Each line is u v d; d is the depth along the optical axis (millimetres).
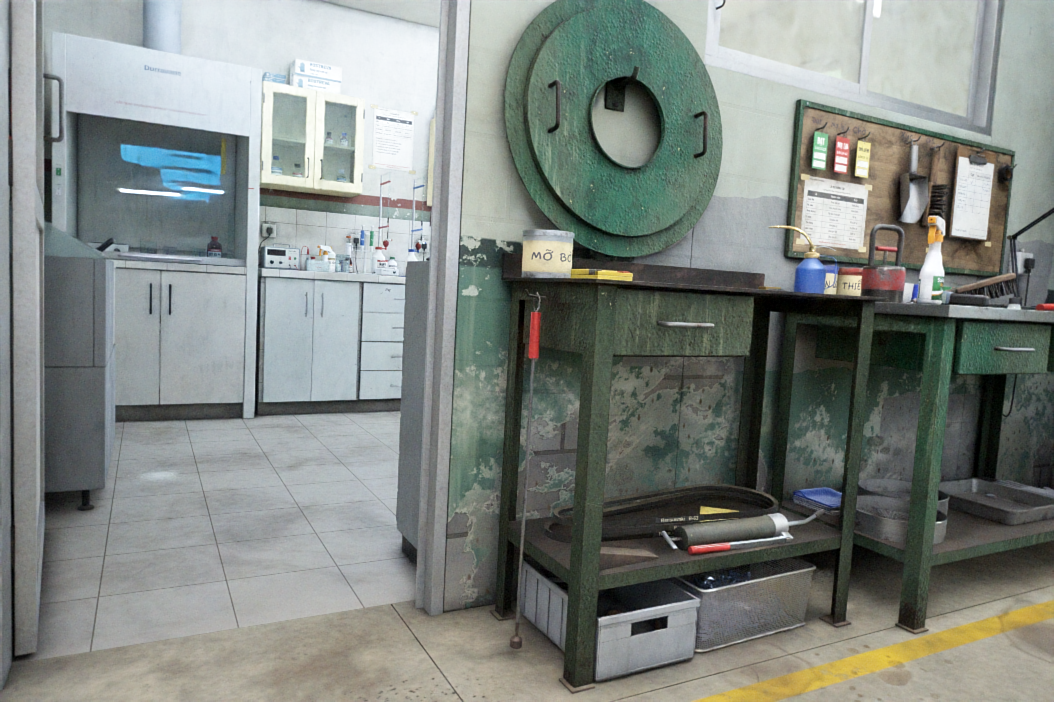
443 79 1754
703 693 1528
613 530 1718
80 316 2380
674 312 1541
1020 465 3020
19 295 1451
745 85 2130
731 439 2242
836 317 2092
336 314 4474
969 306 1816
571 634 1523
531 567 1782
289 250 4699
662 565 1598
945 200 2480
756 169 2182
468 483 1835
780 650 1737
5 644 1428
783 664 1670
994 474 2810
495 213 1797
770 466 2333
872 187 2406
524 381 1881
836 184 2324
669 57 1936
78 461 2418
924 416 1853
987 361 1913
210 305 4082
